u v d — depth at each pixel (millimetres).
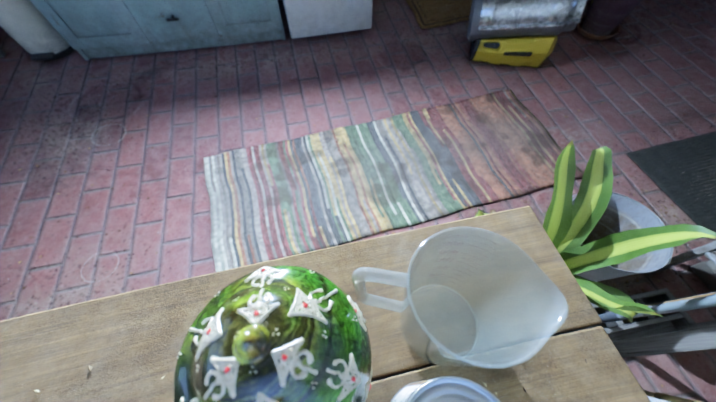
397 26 1983
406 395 224
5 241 1251
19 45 1843
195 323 223
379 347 314
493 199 1330
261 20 1780
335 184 1374
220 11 1695
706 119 1564
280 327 190
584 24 1901
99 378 305
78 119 1571
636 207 1037
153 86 1698
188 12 1671
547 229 797
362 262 359
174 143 1498
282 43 1895
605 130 1535
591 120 1571
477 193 1345
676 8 2020
